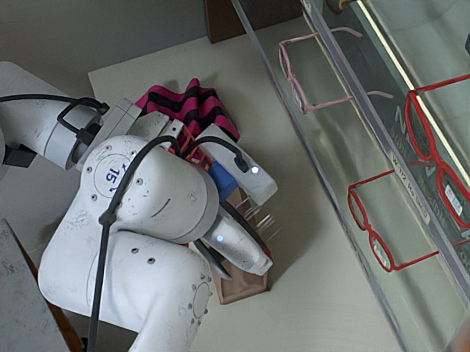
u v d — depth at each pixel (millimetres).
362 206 907
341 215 948
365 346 1127
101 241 604
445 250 655
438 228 655
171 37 1573
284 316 1158
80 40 1494
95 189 631
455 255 641
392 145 701
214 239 760
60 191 1872
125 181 614
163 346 575
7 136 895
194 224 703
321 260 1202
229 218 771
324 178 977
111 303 607
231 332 1150
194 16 1547
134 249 612
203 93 1361
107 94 1395
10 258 1376
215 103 1316
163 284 589
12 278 1355
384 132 709
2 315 1320
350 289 1174
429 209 665
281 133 1329
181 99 1373
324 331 1142
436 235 665
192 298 601
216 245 760
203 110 1347
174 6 1506
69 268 621
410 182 681
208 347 1140
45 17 1419
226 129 1272
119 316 610
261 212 1252
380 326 1141
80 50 1516
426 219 674
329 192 966
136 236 632
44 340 1293
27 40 1449
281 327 1149
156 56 1435
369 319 1148
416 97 673
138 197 618
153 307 580
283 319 1155
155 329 572
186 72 1411
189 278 600
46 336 1296
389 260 876
